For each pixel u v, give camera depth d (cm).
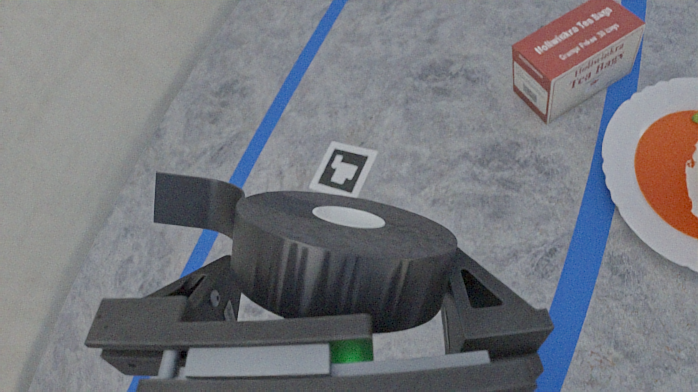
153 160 69.5
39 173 62.8
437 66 51.6
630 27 33.7
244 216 11.7
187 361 9.5
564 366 32.2
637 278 32.4
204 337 9.8
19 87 55.6
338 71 58.8
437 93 49.8
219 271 13.8
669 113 34.5
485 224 40.5
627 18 34.2
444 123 47.5
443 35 53.5
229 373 9.2
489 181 42.2
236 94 66.9
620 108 35.8
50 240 67.6
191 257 55.5
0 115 54.1
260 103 63.1
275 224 11.5
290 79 62.6
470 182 43.1
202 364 9.4
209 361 9.5
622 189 33.2
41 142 61.7
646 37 40.9
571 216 37.2
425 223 15.3
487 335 11.8
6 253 60.2
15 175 58.9
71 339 60.2
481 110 46.2
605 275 33.7
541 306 35.1
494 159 43.0
